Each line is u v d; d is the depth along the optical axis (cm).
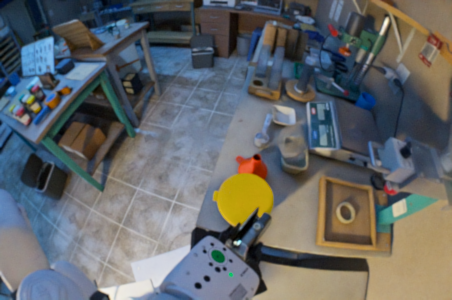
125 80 155.2
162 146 160.4
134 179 140.8
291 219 44.4
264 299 40.7
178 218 124.8
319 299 39.2
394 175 20.8
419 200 27.2
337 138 52.1
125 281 94.9
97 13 238.0
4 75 142.6
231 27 219.0
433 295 14.1
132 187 136.7
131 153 155.2
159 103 193.2
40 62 98.8
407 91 44.0
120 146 159.3
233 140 58.8
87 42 106.1
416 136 38.7
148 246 111.5
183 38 249.6
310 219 44.2
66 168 142.3
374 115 66.0
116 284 92.5
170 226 121.1
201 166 150.0
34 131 67.8
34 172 106.1
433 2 20.9
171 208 128.9
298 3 198.0
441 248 18.9
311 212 45.4
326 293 40.0
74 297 8.3
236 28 248.6
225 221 44.2
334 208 44.3
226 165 53.5
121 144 160.7
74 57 106.1
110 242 109.8
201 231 24.7
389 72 47.4
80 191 130.5
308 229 42.7
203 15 201.0
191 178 143.5
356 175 51.8
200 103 193.3
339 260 63.6
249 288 18.2
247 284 18.6
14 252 10.3
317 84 75.8
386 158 22.7
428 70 32.1
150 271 100.5
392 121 52.6
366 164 49.4
